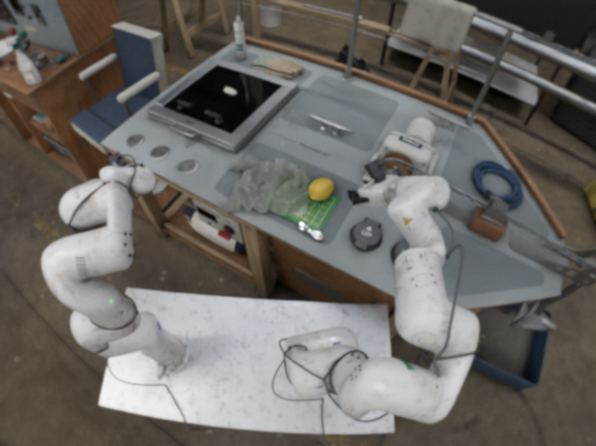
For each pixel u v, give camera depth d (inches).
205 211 52.27
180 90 57.57
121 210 22.61
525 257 41.29
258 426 34.20
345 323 41.43
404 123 56.02
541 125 108.75
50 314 65.63
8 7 61.95
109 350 27.61
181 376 37.07
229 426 34.06
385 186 31.08
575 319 66.47
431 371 18.63
